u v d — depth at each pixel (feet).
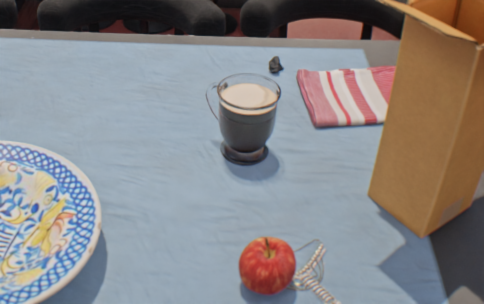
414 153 2.580
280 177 3.101
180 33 5.643
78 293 2.466
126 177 3.152
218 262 2.604
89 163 3.261
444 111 2.381
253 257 2.354
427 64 2.425
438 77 2.381
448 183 2.501
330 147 3.298
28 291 2.265
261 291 2.343
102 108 3.725
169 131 3.500
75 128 3.548
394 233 2.674
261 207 2.910
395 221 2.745
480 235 2.586
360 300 2.340
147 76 4.041
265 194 2.992
